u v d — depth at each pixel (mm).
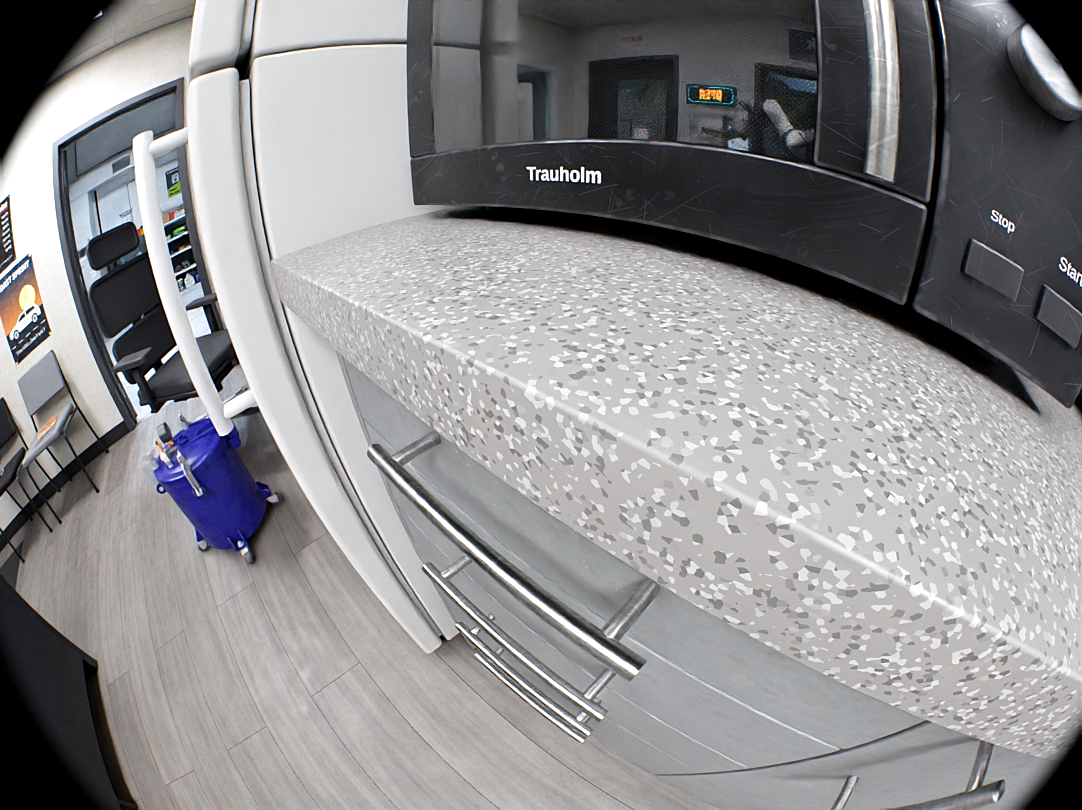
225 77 137
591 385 87
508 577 163
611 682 278
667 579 85
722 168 143
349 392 372
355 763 531
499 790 532
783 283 163
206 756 383
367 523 508
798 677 123
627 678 127
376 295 142
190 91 120
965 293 90
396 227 290
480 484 235
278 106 195
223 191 201
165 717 406
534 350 100
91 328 1014
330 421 395
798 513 56
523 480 108
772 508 58
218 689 567
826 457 67
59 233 541
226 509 864
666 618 169
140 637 569
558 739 641
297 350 340
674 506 72
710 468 66
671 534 77
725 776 255
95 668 354
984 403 84
